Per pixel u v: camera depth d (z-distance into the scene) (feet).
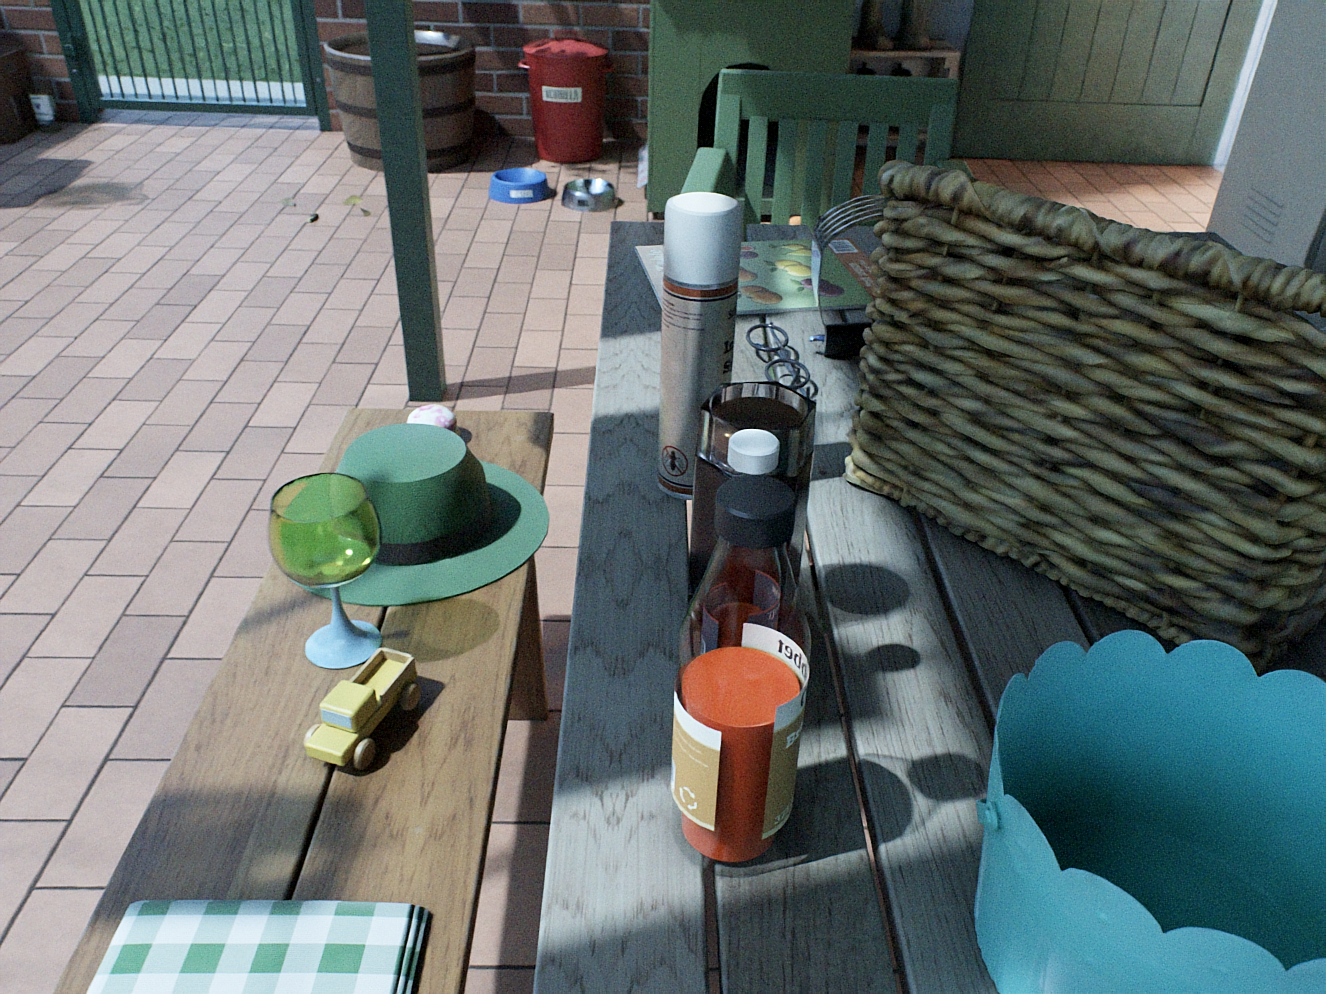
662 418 2.819
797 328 3.839
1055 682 1.826
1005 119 14.249
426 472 4.136
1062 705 1.860
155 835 3.117
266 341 9.316
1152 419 2.263
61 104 14.709
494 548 4.289
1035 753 1.881
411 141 7.423
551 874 1.882
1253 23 13.496
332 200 12.487
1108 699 1.881
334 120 14.816
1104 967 1.469
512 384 8.767
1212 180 13.949
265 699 3.583
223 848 3.084
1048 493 2.517
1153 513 2.338
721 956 1.764
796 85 6.490
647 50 14.358
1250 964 1.347
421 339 8.196
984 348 2.525
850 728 2.233
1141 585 2.412
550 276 10.731
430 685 3.655
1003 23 13.684
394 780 3.304
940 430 2.678
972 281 2.456
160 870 3.019
